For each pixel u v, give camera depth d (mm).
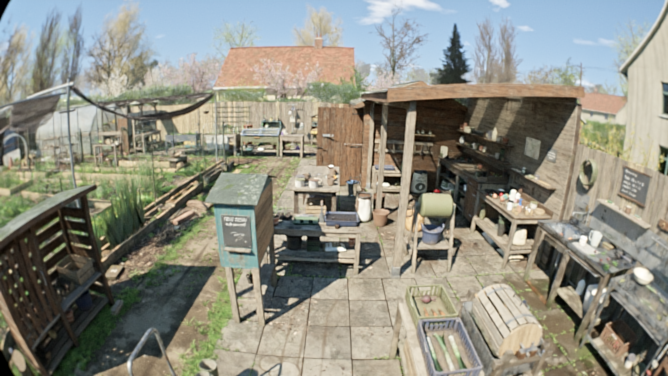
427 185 7727
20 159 9007
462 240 4970
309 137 13650
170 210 5329
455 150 7492
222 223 2538
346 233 3758
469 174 5687
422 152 7386
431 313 2166
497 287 2084
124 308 2698
